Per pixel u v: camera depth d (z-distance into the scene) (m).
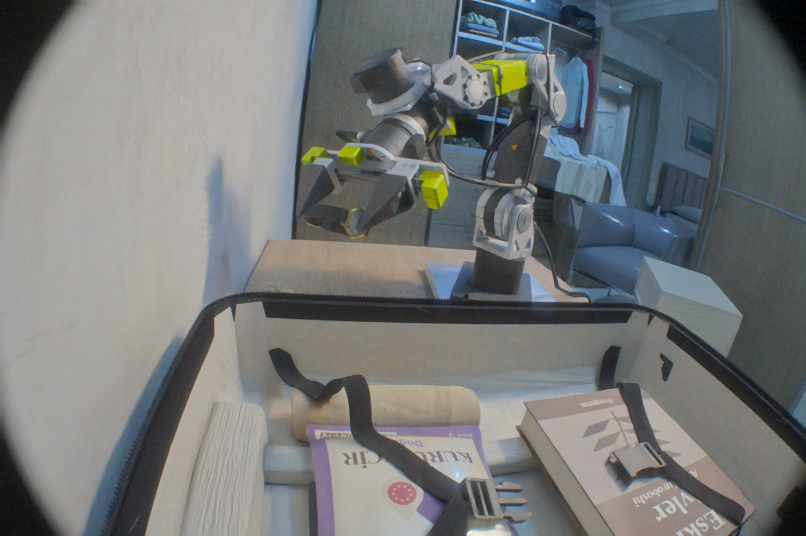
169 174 0.259
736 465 0.259
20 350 0.092
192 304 0.343
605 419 0.307
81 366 0.143
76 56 0.103
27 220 0.096
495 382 0.407
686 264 2.002
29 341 0.099
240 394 0.334
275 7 0.514
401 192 0.370
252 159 0.584
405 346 0.374
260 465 0.247
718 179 1.619
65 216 0.127
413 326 0.369
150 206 0.231
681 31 2.860
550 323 0.399
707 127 4.039
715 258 1.679
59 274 0.125
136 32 0.151
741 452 0.258
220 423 0.256
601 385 0.425
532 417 0.316
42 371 0.107
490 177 0.612
